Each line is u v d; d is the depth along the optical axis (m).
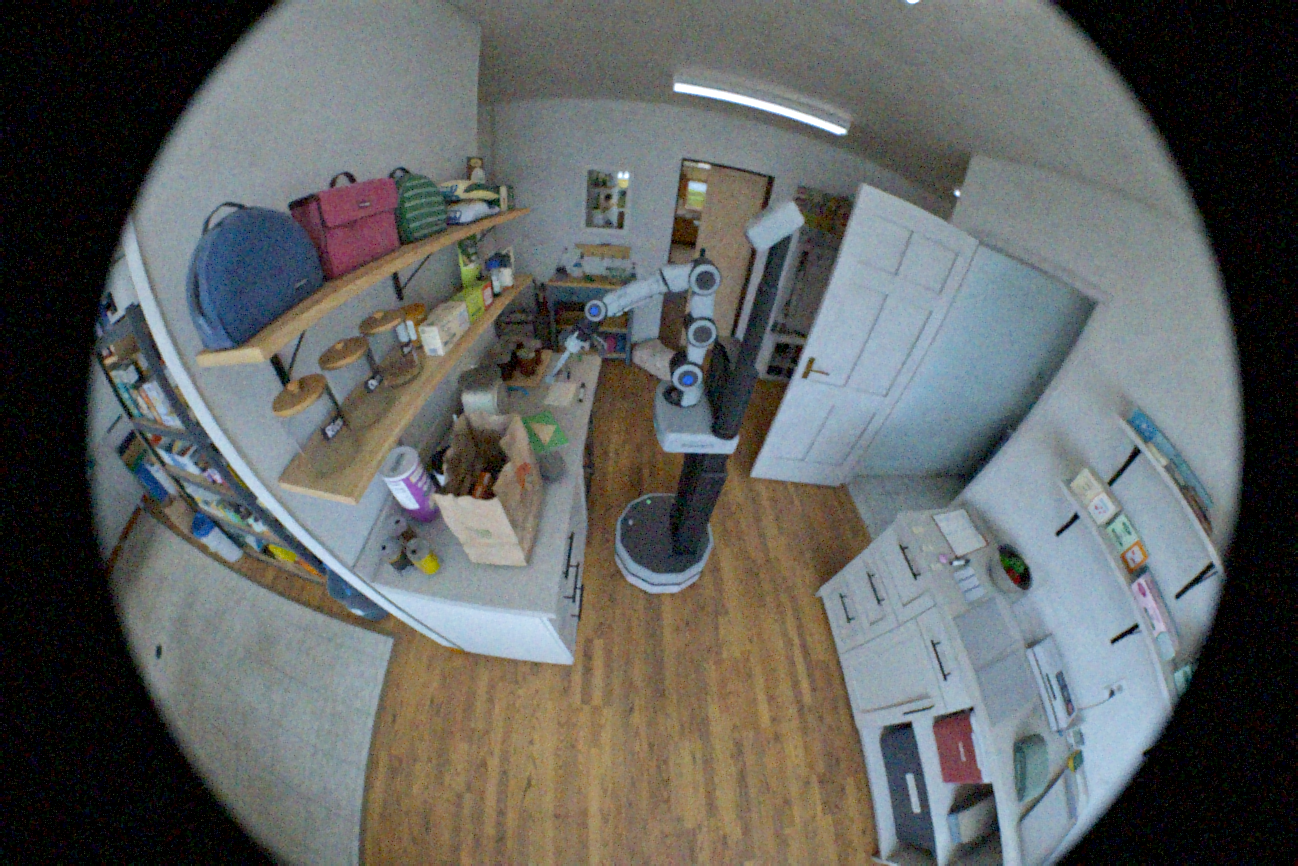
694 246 9.353
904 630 1.050
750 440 2.805
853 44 0.594
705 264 0.802
